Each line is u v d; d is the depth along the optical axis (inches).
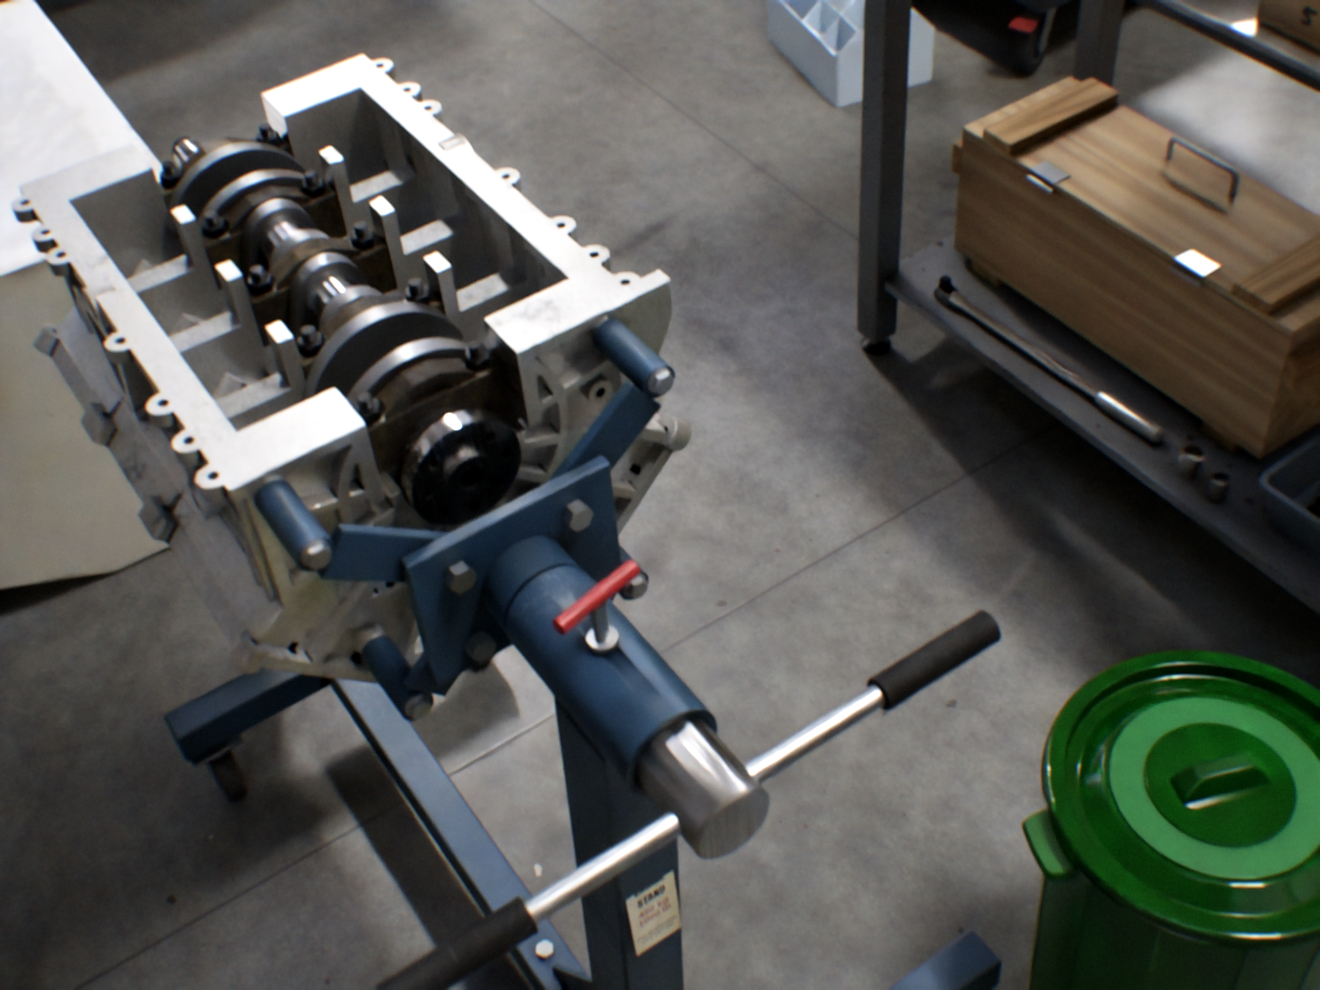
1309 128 121.13
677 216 118.70
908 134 124.37
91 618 93.87
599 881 39.23
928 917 76.24
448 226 54.08
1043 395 92.60
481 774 83.97
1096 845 60.43
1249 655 86.02
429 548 44.22
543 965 69.46
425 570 44.24
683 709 41.18
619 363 46.73
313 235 52.04
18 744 87.55
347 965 76.57
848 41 126.26
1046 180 91.45
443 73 136.03
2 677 91.09
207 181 55.51
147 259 56.60
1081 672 85.99
